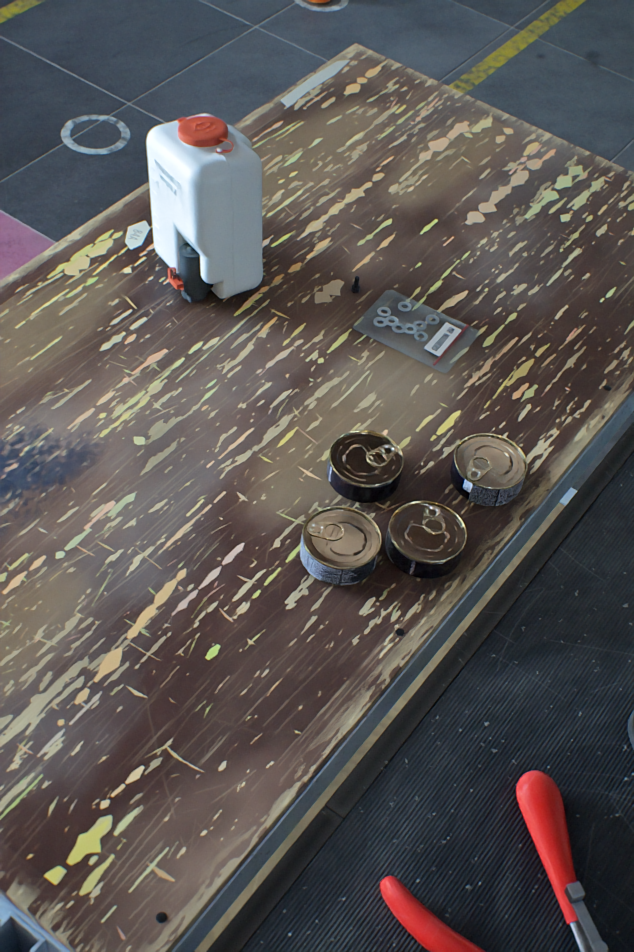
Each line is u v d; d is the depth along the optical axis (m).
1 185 2.857
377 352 1.452
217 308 1.475
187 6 3.436
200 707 1.130
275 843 1.105
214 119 1.397
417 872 1.059
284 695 1.146
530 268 1.578
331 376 1.419
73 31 3.301
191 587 1.214
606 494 1.356
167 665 1.155
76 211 2.822
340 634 1.195
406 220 1.617
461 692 1.177
